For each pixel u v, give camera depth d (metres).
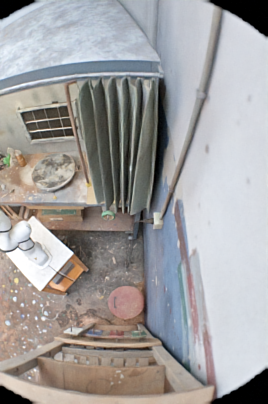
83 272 2.025
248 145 0.275
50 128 1.418
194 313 0.491
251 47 0.183
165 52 0.776
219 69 0.319
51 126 1.434
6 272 1.984
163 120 1.009
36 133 1.501
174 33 0.565
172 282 0.800
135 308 1.504
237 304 0.281
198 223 0.538
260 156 0.244
